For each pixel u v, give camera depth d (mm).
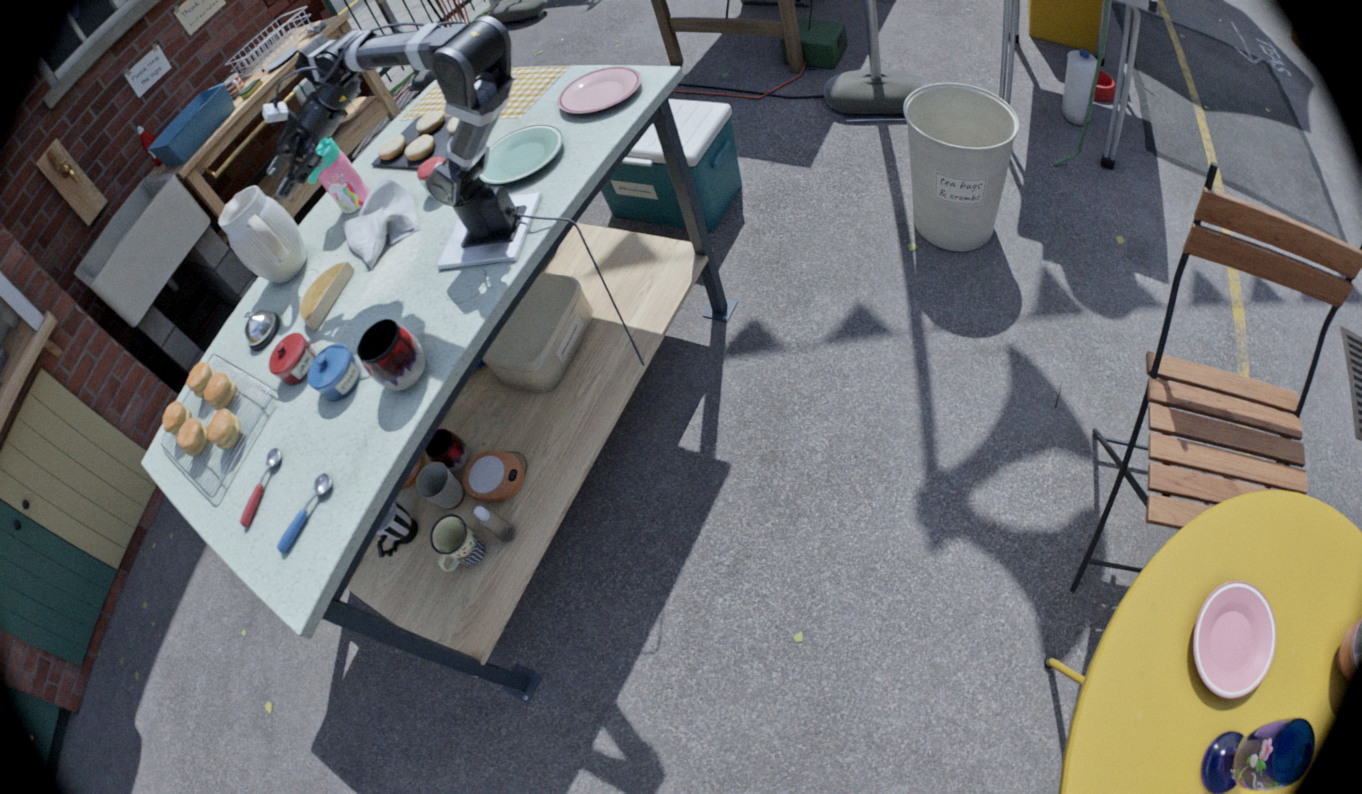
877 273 1769
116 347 1718
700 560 1477
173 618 1736
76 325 1528
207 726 1495
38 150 1446
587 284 1656
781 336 1734
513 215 1004
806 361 1678
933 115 1620
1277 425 820
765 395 1655
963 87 1527
